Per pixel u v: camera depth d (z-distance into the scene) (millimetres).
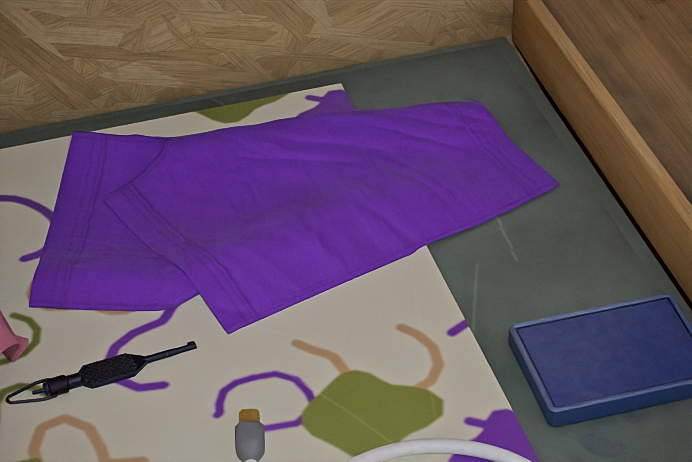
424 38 1060
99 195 952
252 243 899
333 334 865
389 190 936
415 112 988
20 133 1006
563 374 825
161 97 1029
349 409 824
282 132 971
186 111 1019
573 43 995
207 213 934
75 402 831
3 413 827
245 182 951
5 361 854
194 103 1025
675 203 881
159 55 1009
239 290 879
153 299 877
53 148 990
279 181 951
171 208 938
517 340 843
